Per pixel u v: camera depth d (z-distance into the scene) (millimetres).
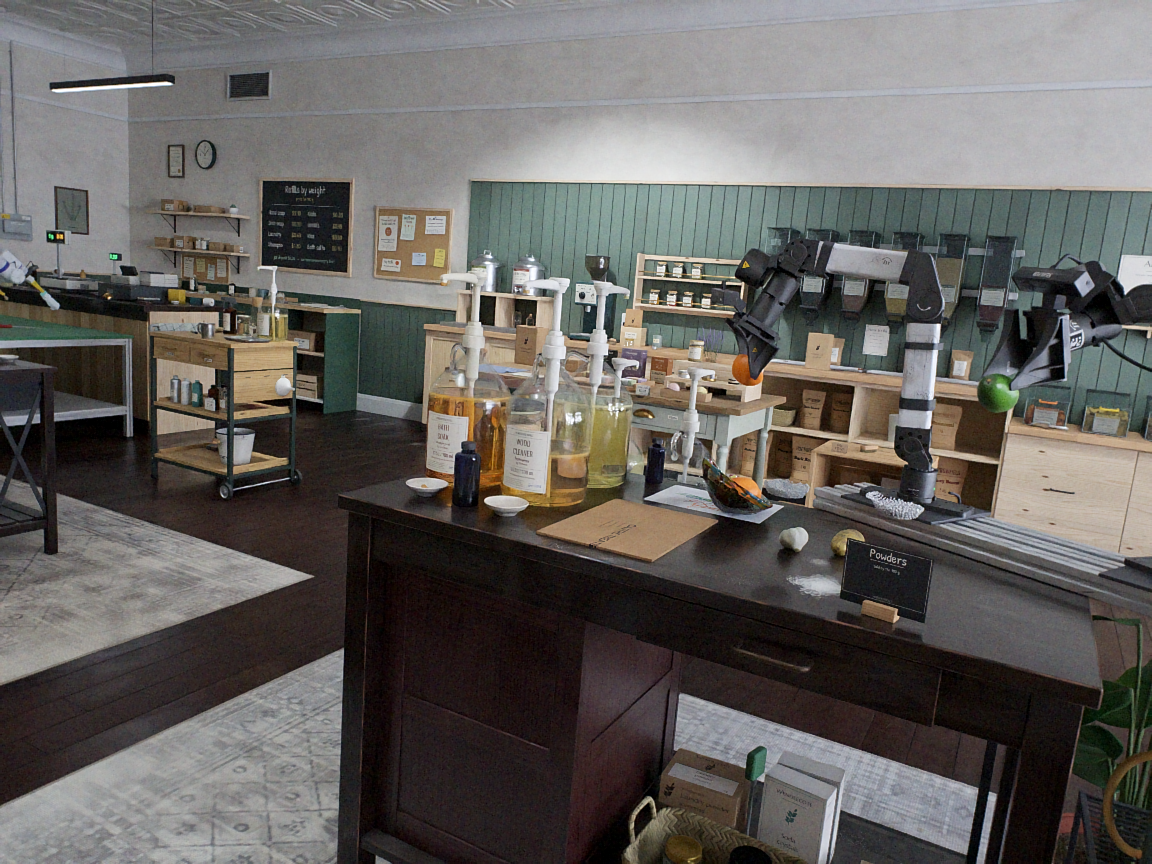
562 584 1331
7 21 7659
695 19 5763
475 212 6829
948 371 5239
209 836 1892
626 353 4269
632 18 5967
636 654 1587
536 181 6503
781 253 1640
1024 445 4649
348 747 1602
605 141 6237
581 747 1420
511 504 1503
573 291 6471
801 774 1631
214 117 8213
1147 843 1206
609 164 6242
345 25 7029
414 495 1552
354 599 1549
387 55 7129
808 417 5376
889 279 1560
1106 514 4496
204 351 4501
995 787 2355
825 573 1293
